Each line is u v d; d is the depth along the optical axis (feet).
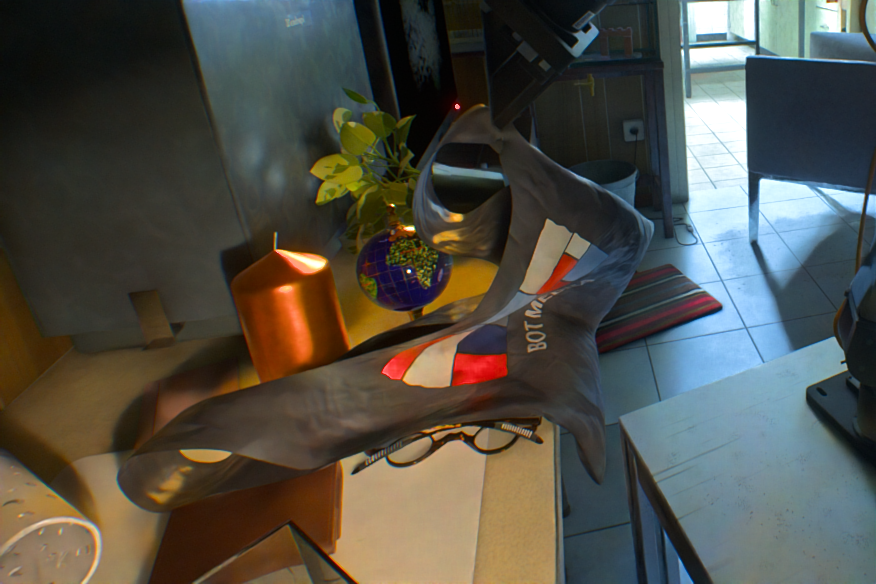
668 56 8.672
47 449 1.608
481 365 1.940
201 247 1.920
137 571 1.269
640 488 2.142
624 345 6.147
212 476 1.514
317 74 2.575
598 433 1.846
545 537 1.385
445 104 5.539
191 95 1.779
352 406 1.632
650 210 9.208
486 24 1.585
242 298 1.548
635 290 6.992
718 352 6.014
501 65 1.641
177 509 1.358
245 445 1.404
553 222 1.836
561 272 1.936
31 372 1.878
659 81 7.621
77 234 1.818
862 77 6.784
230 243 1.938
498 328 2.052
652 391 5.507
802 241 8.172
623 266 2.308
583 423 1.794
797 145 7.377
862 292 1.820
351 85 2.945
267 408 1.484
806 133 7.276
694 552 1.671
